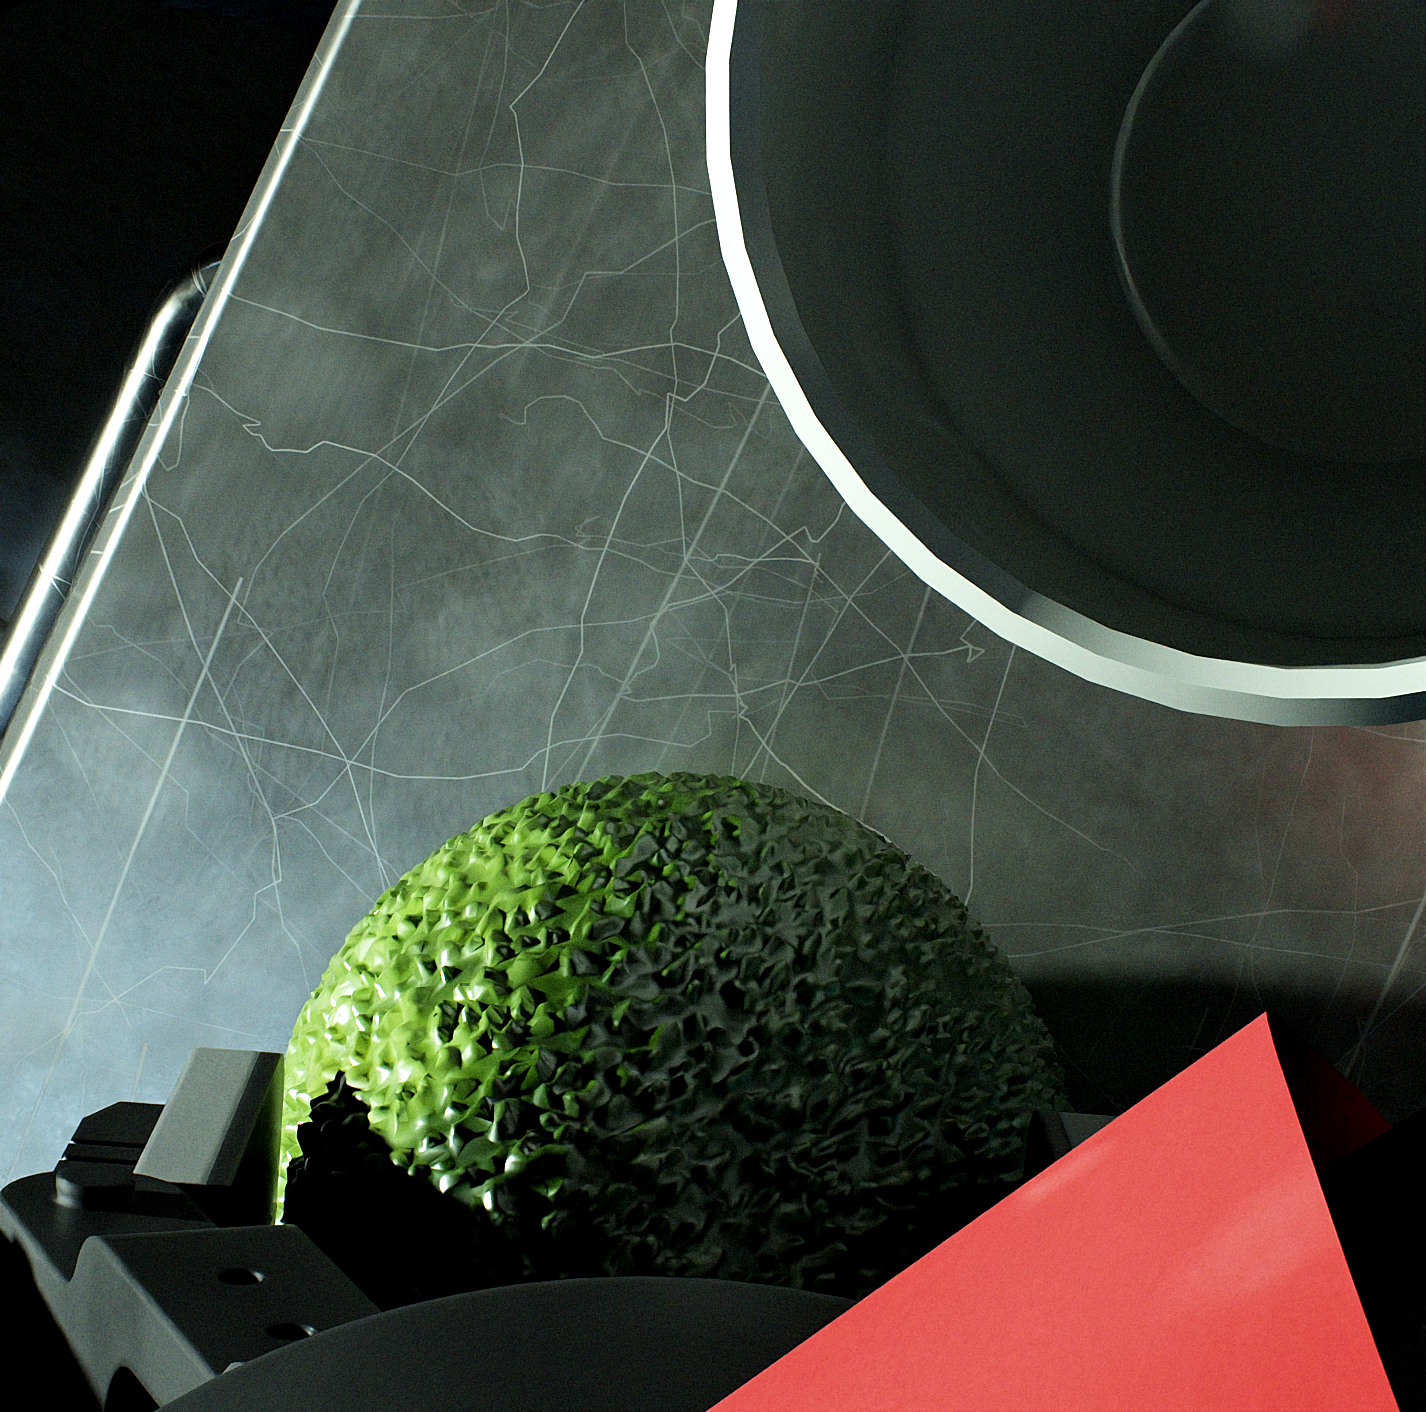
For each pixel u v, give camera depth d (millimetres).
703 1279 145
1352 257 321
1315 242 322
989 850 334
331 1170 262
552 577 343
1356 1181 85
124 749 353
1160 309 325
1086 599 268
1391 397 321
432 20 345
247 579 350
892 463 262
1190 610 293
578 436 342
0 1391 223
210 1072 263
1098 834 332
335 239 347
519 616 344
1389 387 321
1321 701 252
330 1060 276
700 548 340
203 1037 352
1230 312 324
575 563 343
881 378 278
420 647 346
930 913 290
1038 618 256
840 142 285
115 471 443
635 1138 251
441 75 344
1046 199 318
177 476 352
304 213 348
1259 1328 65
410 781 347
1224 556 305
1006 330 311
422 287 345
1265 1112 75
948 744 335
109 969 354
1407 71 320
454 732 346
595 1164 250
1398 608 298
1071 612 257
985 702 334
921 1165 268
